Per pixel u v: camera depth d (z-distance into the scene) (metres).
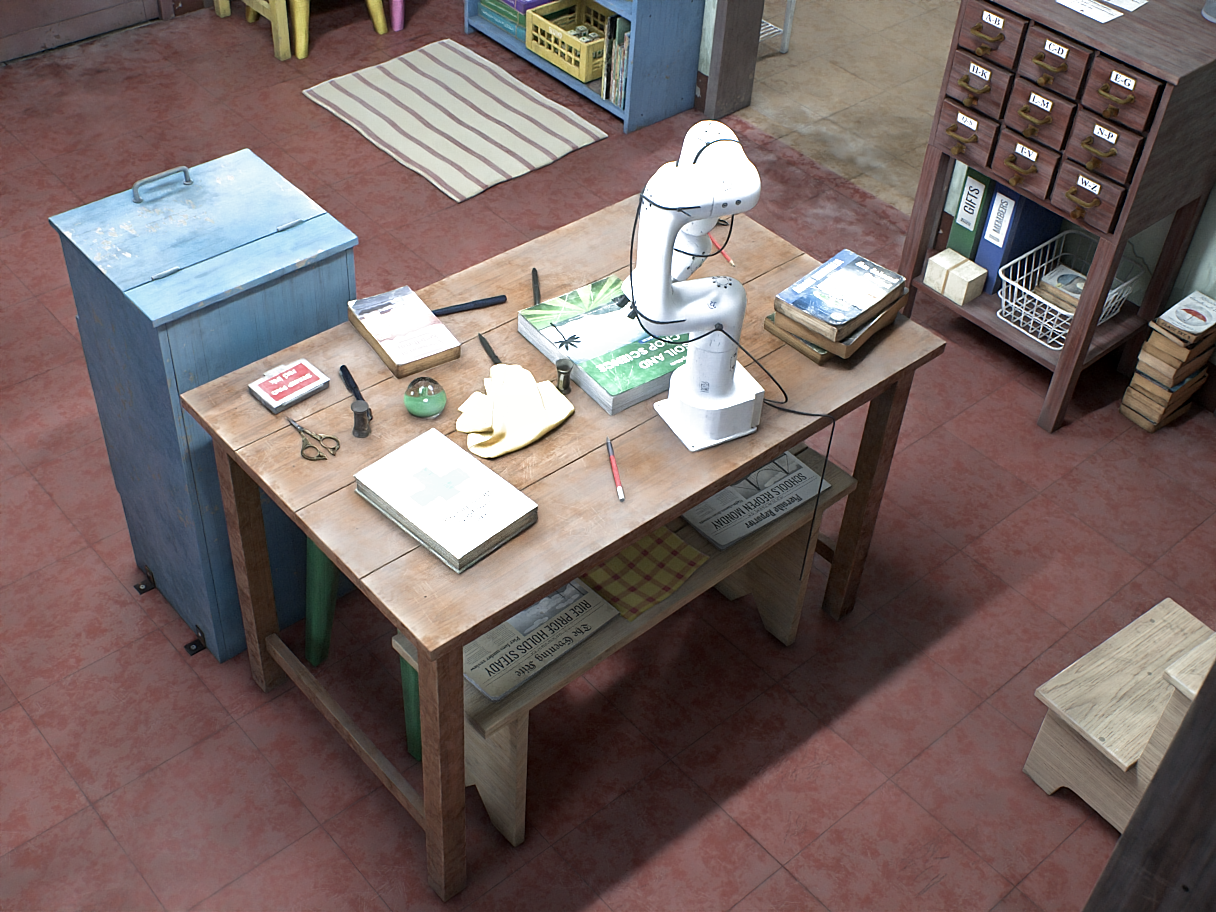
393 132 4.458
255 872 2.577
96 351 2.660
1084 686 2.671
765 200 4.299
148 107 4.505
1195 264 3.533
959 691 2.965
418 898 2.556
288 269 2.456
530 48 4.764
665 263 2.126
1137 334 3.685
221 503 2.665
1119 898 1.152
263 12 4.728
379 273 3.926
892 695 2.948
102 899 2.523
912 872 2.648
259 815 2.663
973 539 3.293
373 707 2.857
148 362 2.451
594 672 2.951
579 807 2.712
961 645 3.057
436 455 2.273
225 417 2.361
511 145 4.442
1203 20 3.111
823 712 2.907
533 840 2.655
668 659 2.987
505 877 2.596
